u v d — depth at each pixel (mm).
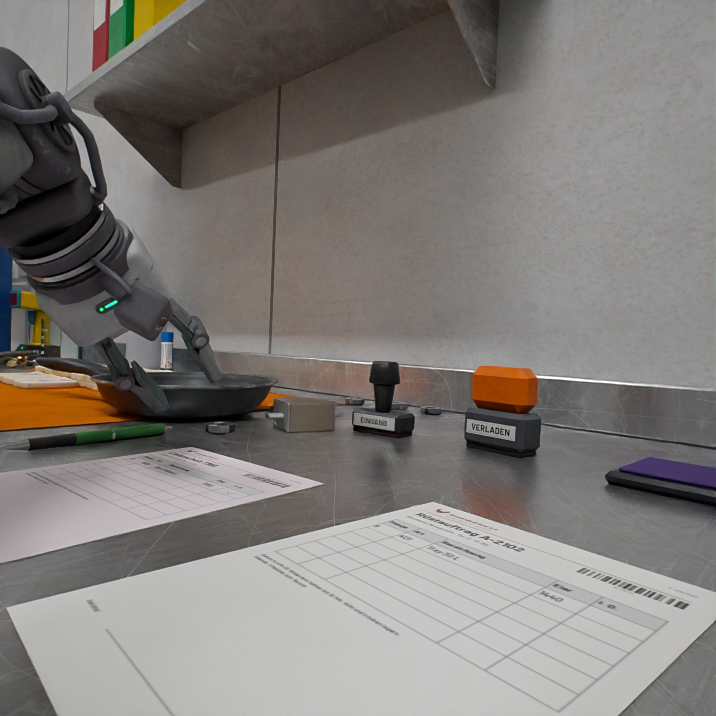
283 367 997
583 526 285
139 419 567
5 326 1413
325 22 841
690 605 199
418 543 249
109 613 176
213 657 154
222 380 729
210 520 270
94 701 134
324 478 361
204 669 149
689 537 275
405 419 529
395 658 158
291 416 531
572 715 136
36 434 468
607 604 197
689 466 392
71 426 514
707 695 148
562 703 141
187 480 340
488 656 161
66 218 314
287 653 158
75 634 163
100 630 166
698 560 245
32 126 267
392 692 142
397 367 544
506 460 444
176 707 133
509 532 269
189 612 179
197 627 170
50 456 390
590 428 622
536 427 463
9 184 257
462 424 636
